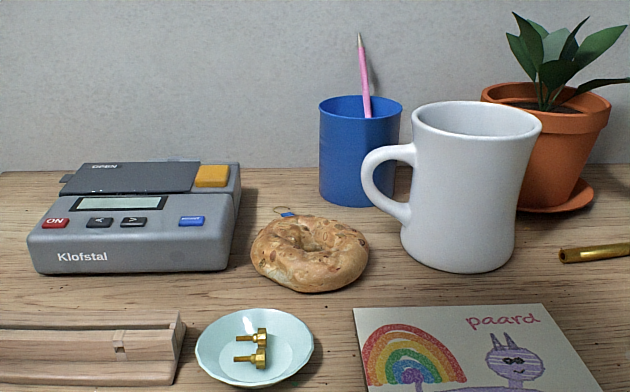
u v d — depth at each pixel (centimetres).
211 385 30.8
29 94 54.4
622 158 61.4
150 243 38.8
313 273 37.5
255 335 32.8
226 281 40.0
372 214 49.6
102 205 42.5
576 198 50.7
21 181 55.6
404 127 58.2
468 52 54.6
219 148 58.4
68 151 57.7
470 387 29.8
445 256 40.2
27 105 54.9
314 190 54.1
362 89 51.8
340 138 47.8
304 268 37.7
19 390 29.8
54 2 50.1
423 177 39.3
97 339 30.5
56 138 56.9
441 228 39.7
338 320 36.0
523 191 49.0
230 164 50.4
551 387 29.6
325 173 50.7
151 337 30.8
